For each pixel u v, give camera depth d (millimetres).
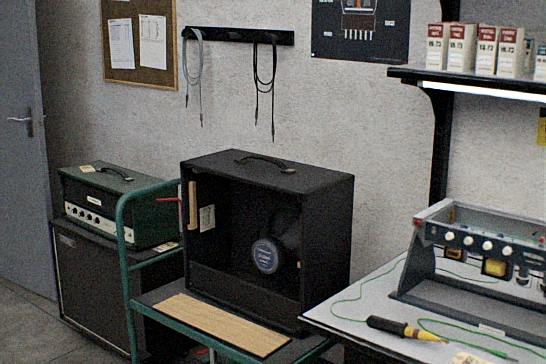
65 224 2873
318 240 1895
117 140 3358
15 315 3243
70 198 2851
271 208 2205
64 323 3179
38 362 2822
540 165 1918
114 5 3113
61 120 3694
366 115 2305
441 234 1623
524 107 1913
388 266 1961
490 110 1990
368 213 2395
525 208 1981
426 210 1699
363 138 2336
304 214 1821
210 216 2279
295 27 2428
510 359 1430
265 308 2031
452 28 1667
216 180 2268
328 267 1969
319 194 1852
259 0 2515
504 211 1676
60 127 3718
